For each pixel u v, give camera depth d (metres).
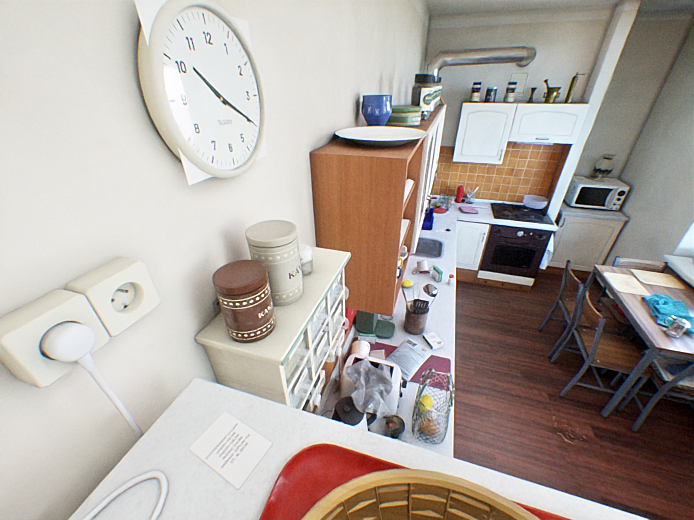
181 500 0.311
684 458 1.935
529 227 3.073
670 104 2.853
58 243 0.317
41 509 0.341
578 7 2.582
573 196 3.407
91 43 0.317
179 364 0.508
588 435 2.063
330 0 0.838
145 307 0.390
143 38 0.354
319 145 0.920
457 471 0.333
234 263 0.515
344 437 0.366
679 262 2.450
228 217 0.569
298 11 0.690
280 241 0.529
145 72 0.359
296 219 0.848
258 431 0.372
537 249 3.176
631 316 2.032
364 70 1.233
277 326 0.553
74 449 0.365
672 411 2.211
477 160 3.164
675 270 2.418
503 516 0.246
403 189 0.829
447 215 3.276
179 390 0.517
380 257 0.966
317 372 0.731
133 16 0.353
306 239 0.937
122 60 0.349
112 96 0.345
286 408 0.399
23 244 0.290
